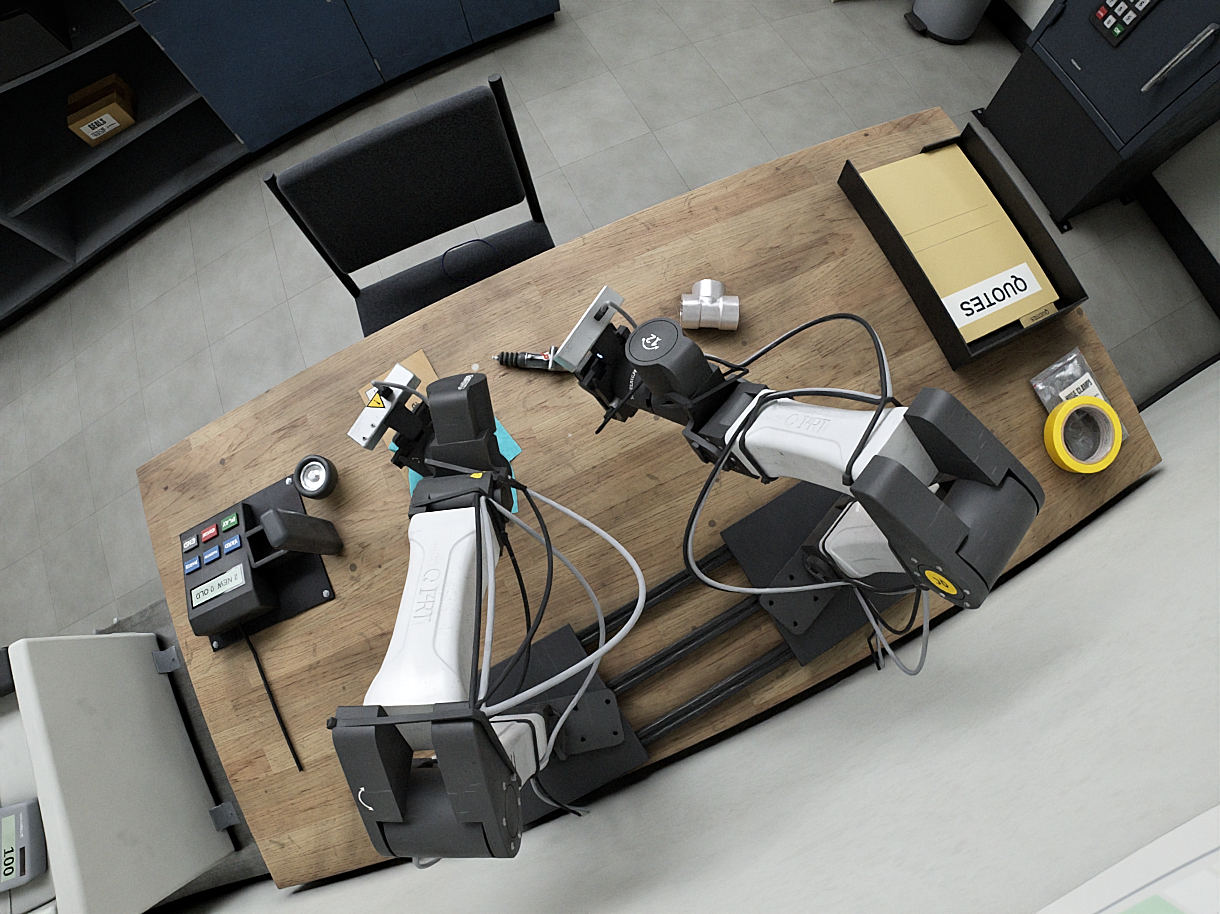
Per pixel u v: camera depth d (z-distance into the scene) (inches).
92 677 29.43
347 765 13.17
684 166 69.41
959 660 23.75
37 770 24.28
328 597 31.92
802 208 35.08
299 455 33.83
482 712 13.22
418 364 34.31
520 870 23.04
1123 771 10.67
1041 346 32.50
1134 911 7.52
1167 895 7.53
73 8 49.11
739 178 35.72
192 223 73.20
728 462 22.81
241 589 30.04
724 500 31.90
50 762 24.49
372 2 59.23
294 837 29.34
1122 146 51.01
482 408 22.27
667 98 71.74
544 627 31.14
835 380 32.83
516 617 31.32
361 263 43.50
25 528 65.84
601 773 28.50
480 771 13.09
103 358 70.02
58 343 71.37
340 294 68.77
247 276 70.43
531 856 24.35
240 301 69.74
